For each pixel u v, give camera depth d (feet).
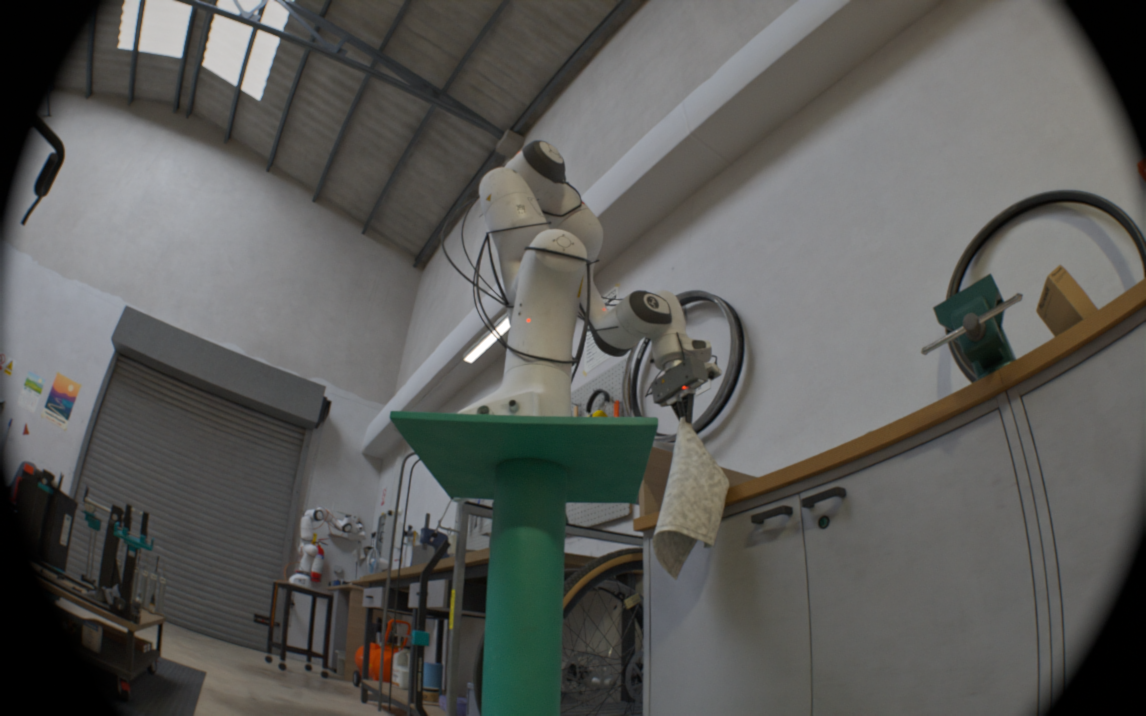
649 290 8.615
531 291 2.880
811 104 6.693
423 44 16.184
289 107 18.626
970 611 1.754
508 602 2.088
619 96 12.521
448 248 21.586
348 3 14.908
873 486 2.523
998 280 3.799
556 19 14.964
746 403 6.138
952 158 4.506
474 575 6.193
